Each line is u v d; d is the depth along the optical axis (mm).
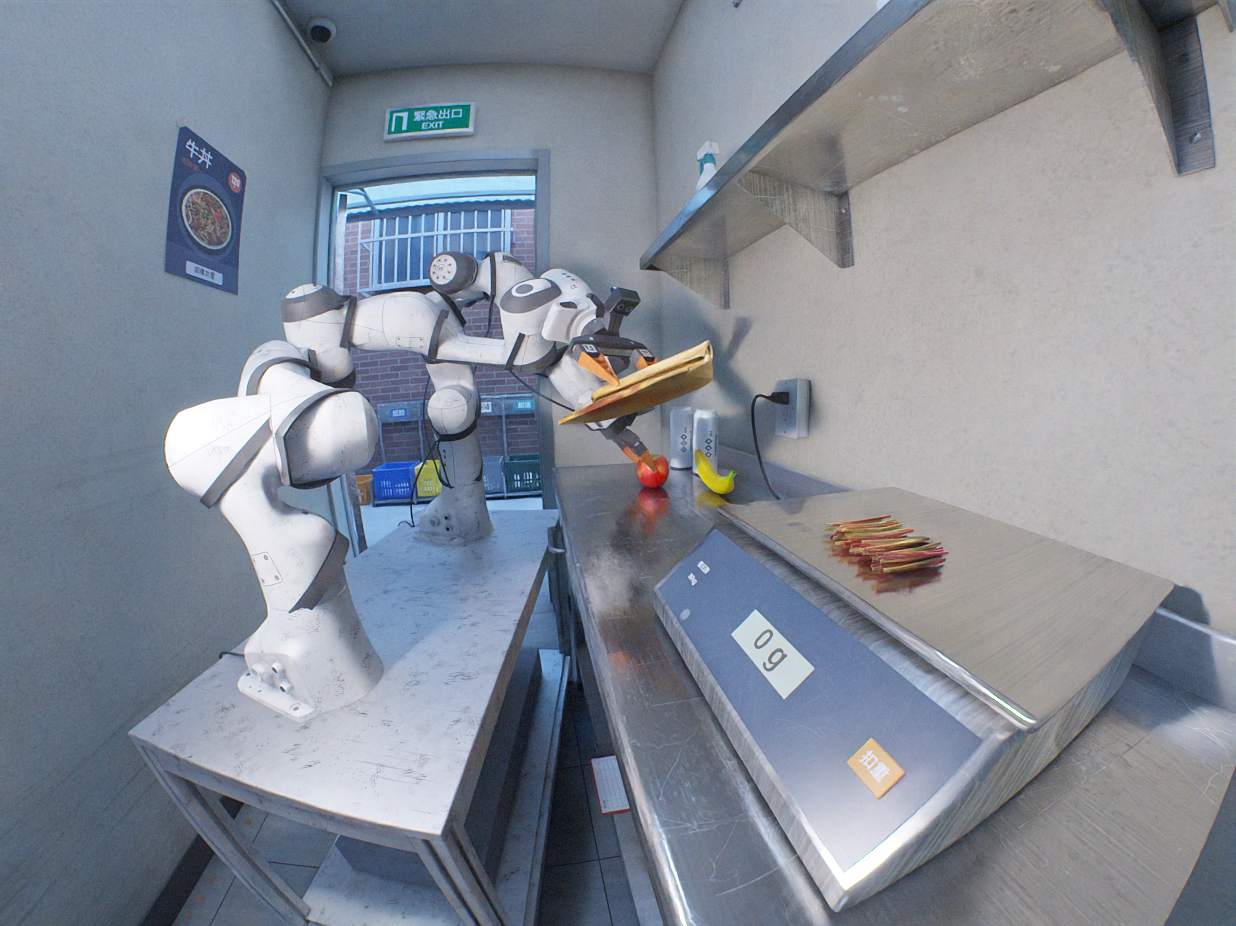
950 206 377
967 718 124
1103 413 244
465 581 758
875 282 543
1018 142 261
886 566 236
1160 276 172
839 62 259
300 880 516
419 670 485
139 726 266
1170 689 155
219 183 697
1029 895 89
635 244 1578
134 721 438
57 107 249
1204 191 122
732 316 1043
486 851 525
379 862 482
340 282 1494
